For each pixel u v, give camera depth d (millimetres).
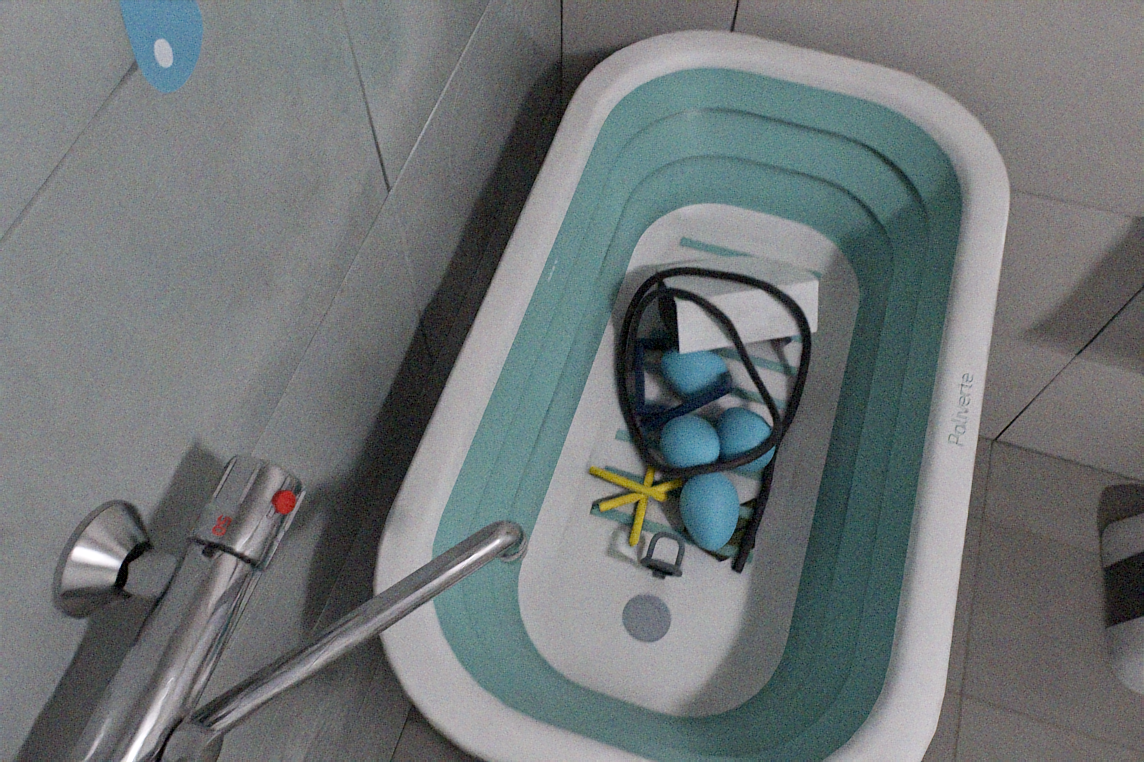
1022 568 1591
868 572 834
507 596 911
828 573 889
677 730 822
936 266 956
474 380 844
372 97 718
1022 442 1679
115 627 578
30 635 501
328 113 657
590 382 1039
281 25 568
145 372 532
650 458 981
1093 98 1053
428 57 803
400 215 841
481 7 896
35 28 392
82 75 424
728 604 932
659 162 1098
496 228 1167
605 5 1150
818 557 924
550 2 1119
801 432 1021
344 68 661
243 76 544
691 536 963
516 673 808
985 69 1063
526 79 1111
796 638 897
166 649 493
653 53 1037
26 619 494
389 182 796
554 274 943
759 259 1048
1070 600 1567
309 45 606
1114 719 1480
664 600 934
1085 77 1035
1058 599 1567
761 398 1038
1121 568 1593
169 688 488
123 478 541
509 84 1051
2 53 380
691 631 920
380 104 735
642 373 1031
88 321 473
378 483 996
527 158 1219
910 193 1037
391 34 720
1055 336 1411
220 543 519
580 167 971
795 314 986
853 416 982
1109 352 1404
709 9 1108
